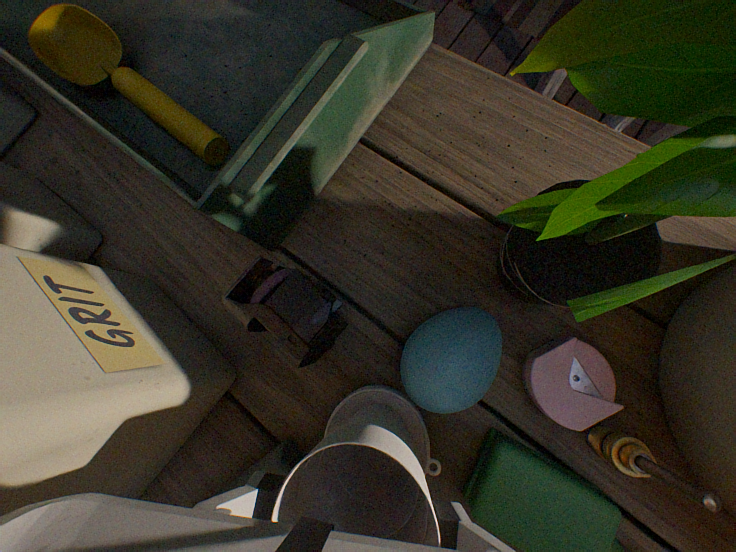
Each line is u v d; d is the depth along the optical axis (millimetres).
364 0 271
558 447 196
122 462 163
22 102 308
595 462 191
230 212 180
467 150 245
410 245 237
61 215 252
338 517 155
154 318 209
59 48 320
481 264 226
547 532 163
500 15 1252
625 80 70
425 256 233
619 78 70
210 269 258
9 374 108
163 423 174
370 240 242
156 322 207
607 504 163
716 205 59
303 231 252
